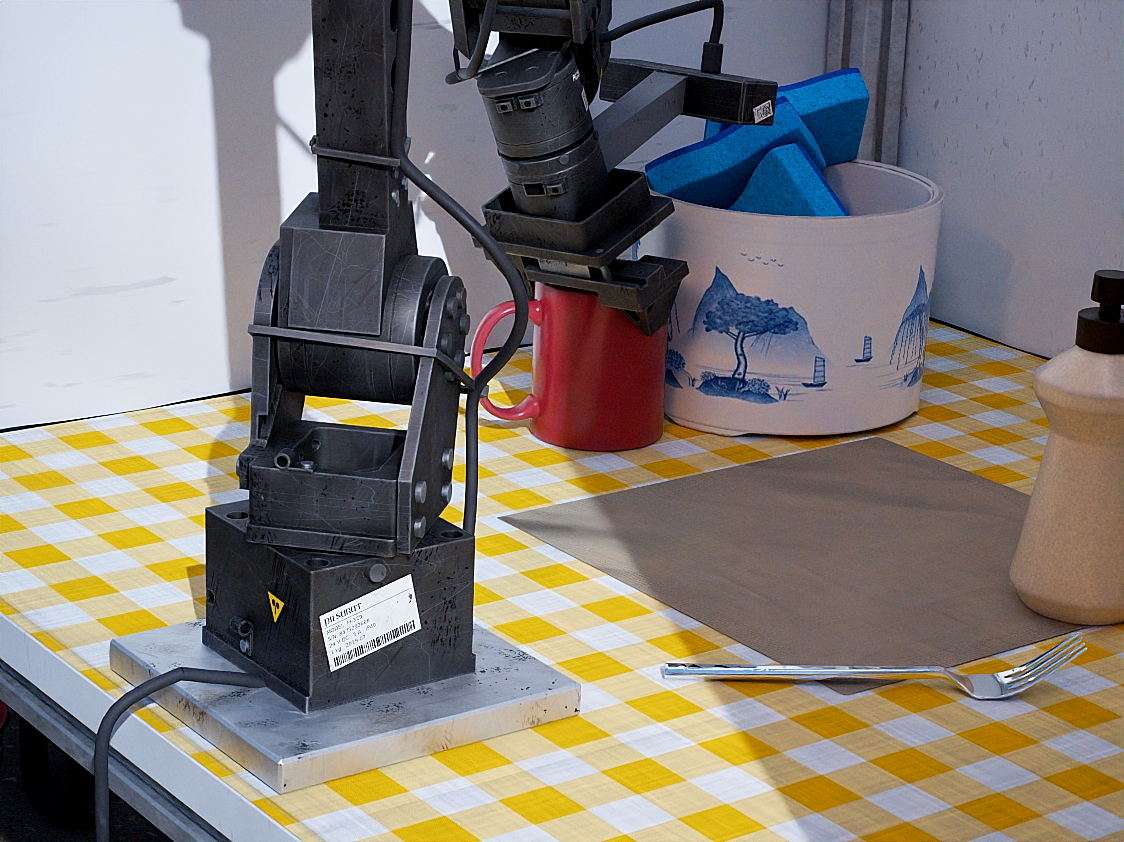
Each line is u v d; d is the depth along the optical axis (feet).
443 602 3.826
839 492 4.903
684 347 5.208
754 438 5.209
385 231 3.741
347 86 3.667
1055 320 5.817
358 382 3.805
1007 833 3.568
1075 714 3.961
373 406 5.322
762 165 5.262
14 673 4.342
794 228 5.044
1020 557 4.340
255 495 3.746
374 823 3.529
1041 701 4.004
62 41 4.940
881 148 6.092
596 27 4.950
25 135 4.955
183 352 5.283
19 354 5.074
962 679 4.038
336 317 3.758
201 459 4.962
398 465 3.759
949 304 6.090
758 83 5.009
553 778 3.682
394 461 3.775
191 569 4.409
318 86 3.676
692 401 5.229
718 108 5.037
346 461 3.927
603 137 4.995
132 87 5.046
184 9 5.078
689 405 5.237
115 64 5.012
